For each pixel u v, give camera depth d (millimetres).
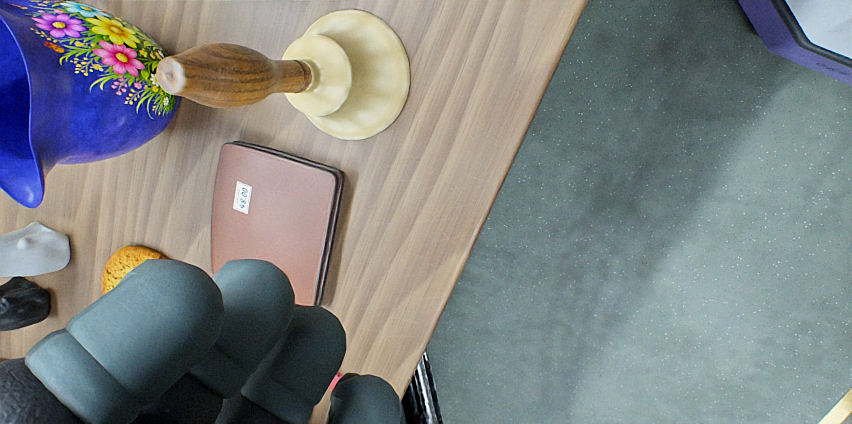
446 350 1214
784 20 699
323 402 389
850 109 841
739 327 994
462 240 316
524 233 1073
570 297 1082
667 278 1009
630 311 1051
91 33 263
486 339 1172
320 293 350
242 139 343
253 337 62
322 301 361
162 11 334
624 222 1004
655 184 966
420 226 322
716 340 1015
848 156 860
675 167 947
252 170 327
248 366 63
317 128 324
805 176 887
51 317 460
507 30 273
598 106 958
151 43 308
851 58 675
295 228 328
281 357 74
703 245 971
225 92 177
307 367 75
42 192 240
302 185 319
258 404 72
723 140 910
